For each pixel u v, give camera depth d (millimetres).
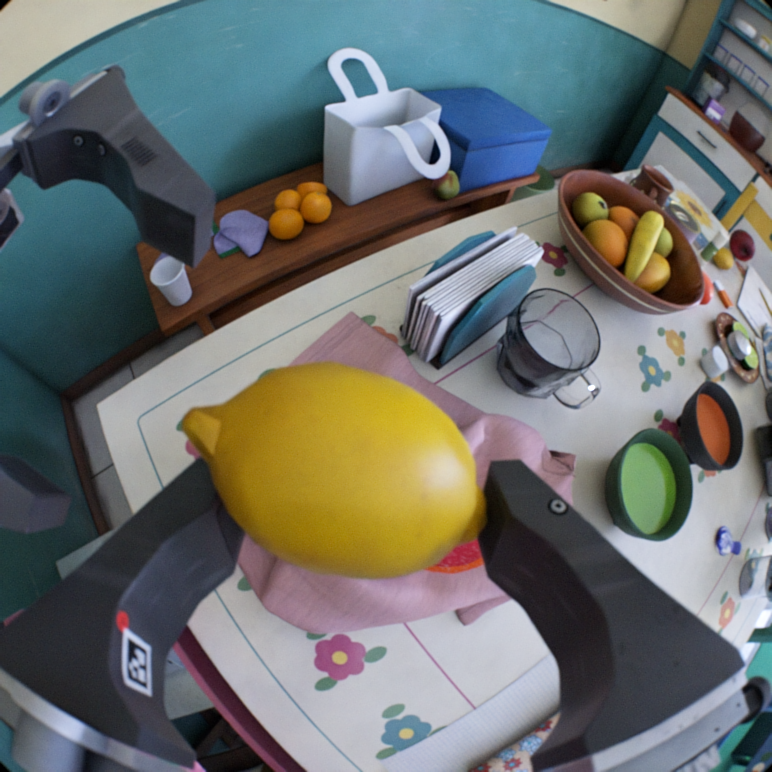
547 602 73
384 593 263
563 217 417
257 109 733
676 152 1235
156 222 82
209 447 72
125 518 957
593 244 431
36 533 565
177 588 70
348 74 770
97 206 660
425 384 384
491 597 278
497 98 951
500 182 1026
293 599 272
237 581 296
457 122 834
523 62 963
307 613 270
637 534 285
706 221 617
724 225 666
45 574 517
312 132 893
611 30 872
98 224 701
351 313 410
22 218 112
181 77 534
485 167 926
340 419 68
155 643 59
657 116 1195
